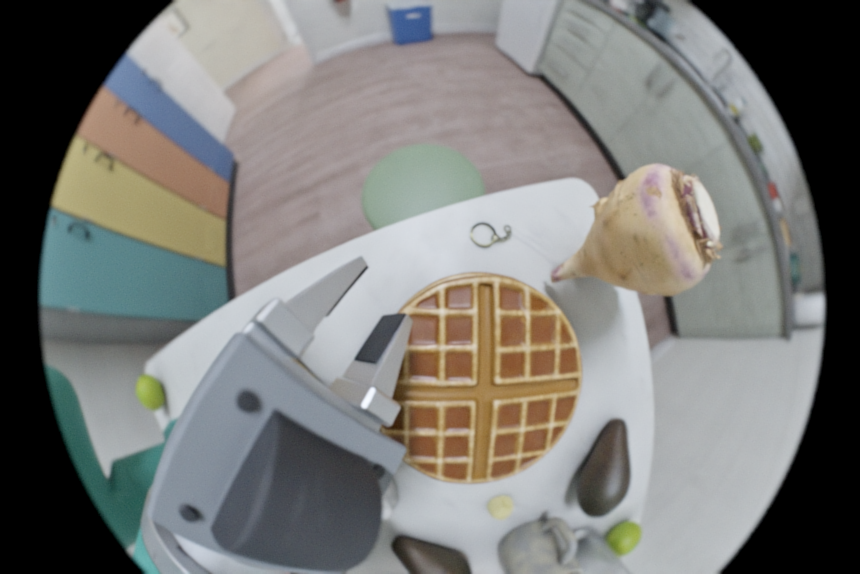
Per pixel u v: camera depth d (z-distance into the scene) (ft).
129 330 1.013
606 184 3.255
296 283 0.673
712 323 1.737
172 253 1.681
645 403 0.604
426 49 3.766
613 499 0.364
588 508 0.410
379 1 2.312
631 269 0.323
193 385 0.641
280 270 3.189
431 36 3.648
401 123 3.420
